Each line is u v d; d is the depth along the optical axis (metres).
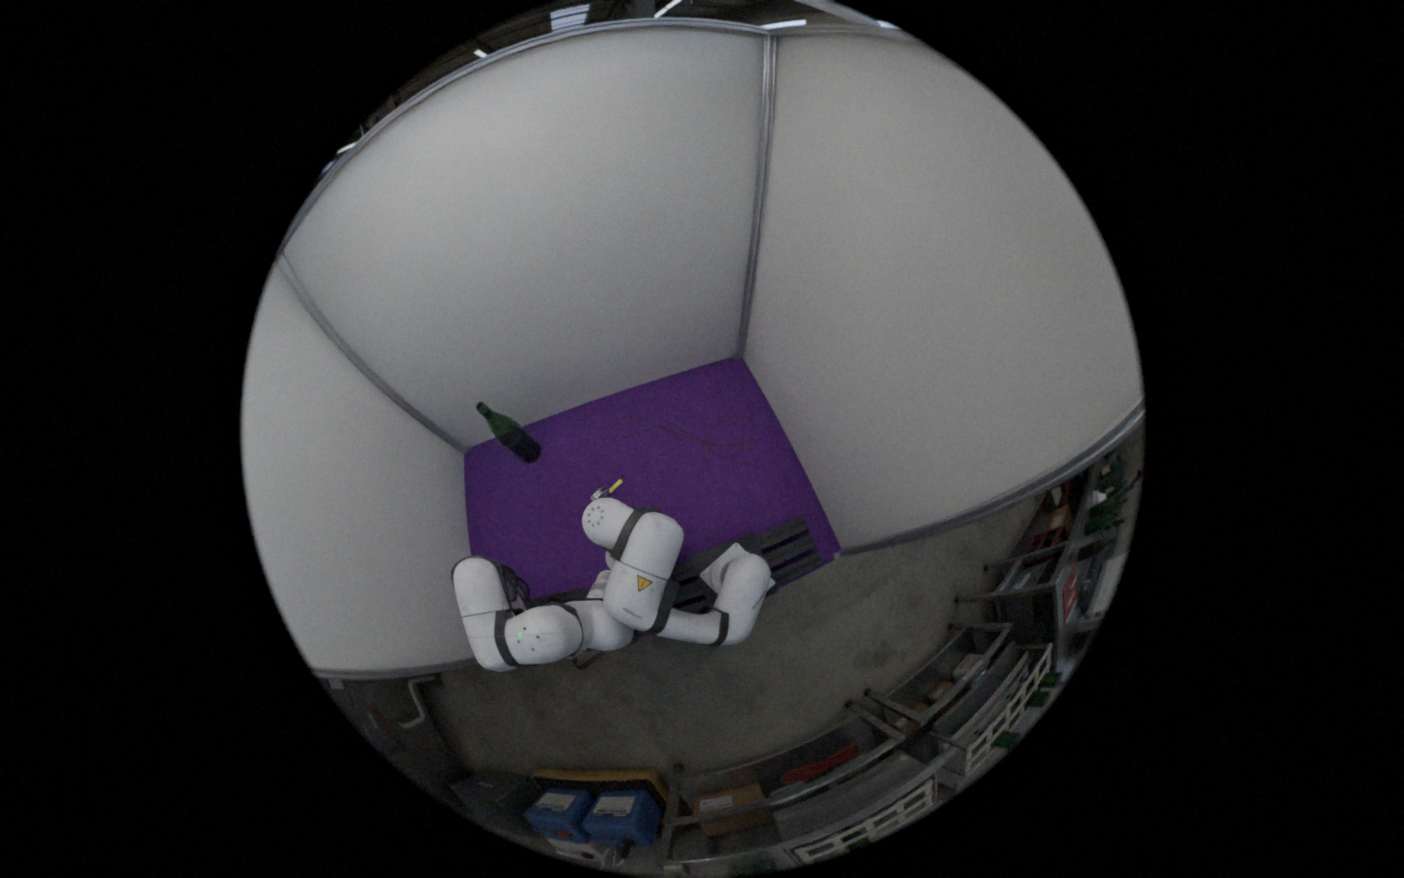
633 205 0.494
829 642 1.235
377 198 0.184
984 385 0.252
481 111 0.182
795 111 0.296
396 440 0.563
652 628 0.346
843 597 1.348
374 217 0.210
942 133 0.120
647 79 0.247
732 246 0.665
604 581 0.550
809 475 0.859
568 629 0.306
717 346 1.003
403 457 0.581
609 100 0.270
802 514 0.821
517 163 0.316
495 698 1.022
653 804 0.612
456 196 0.304
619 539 0.389
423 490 0.637
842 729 0.824
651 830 0.387
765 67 0.237
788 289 0.635
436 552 0.598
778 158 0.423
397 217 0.252
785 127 0.346
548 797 0.503
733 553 0.669
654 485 0.875
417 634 0.372
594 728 1.009
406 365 0.537
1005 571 1.064
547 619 0.291
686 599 0.691
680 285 0.730
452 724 0.808
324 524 0.229
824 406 0.671
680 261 0.663
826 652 1.209
